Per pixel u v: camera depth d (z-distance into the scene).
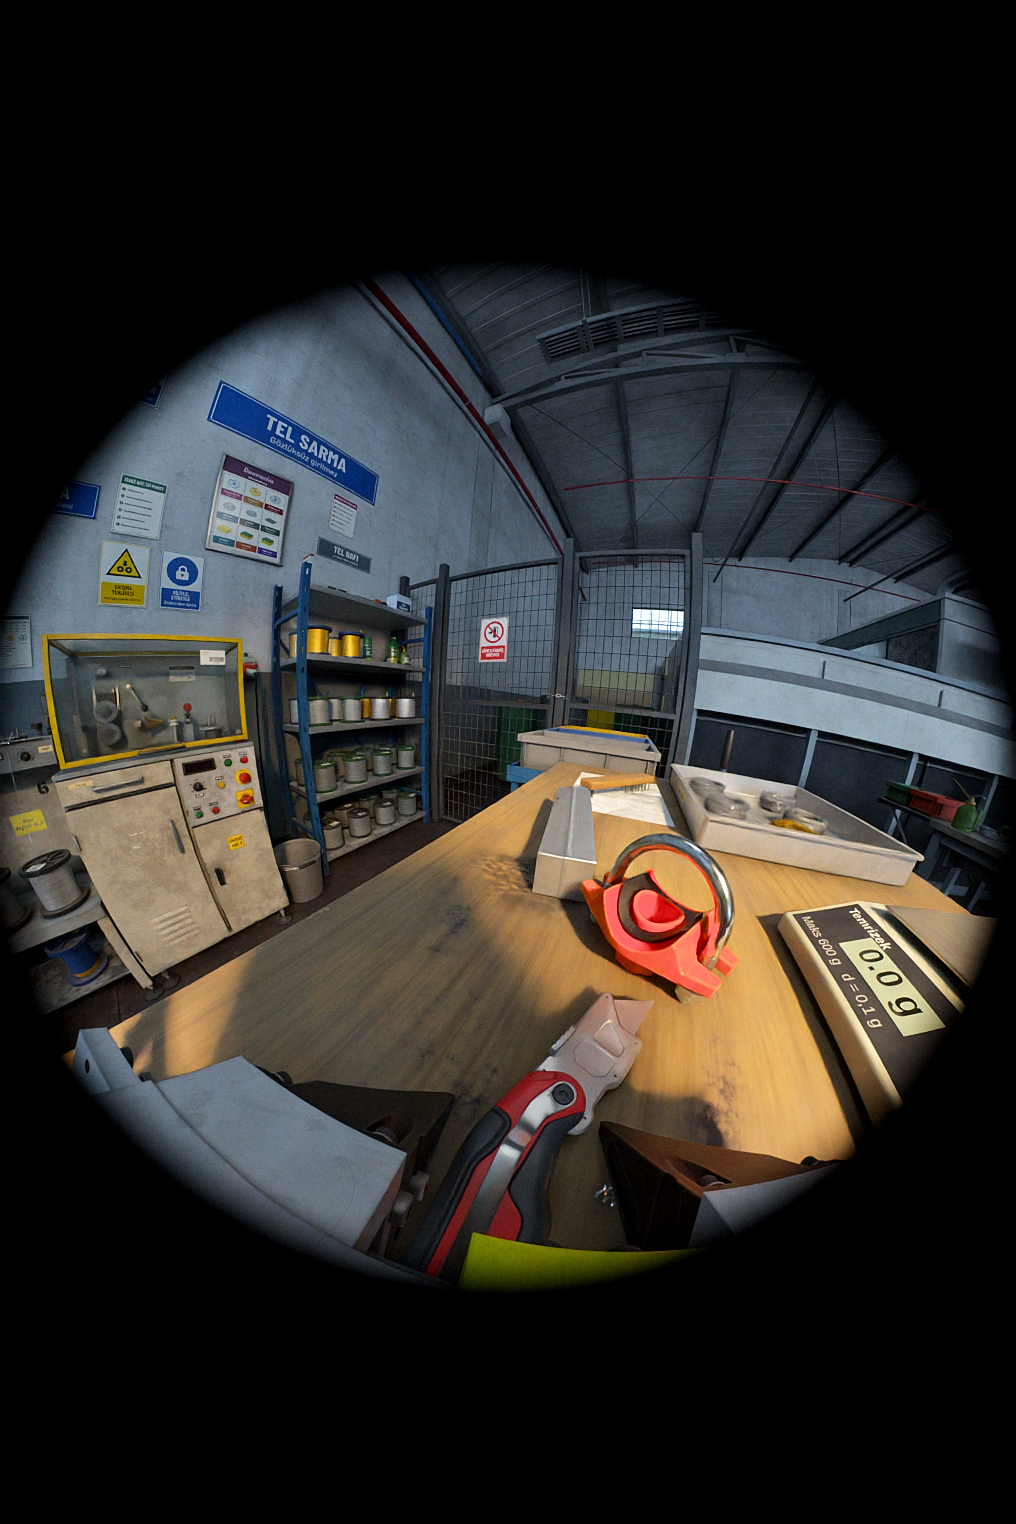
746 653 1.456
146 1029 0.052
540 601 4.673
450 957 0.140
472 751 3.513
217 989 0.086
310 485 1.074
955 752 0.604
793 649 1.296
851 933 0.091
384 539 1.687
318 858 1.235
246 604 1.054
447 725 2.949
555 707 1.608
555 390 1.707
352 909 0.167
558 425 2.506
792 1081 0.052
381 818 1.860
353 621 1.641
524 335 1.213
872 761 1.101
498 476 2.674
